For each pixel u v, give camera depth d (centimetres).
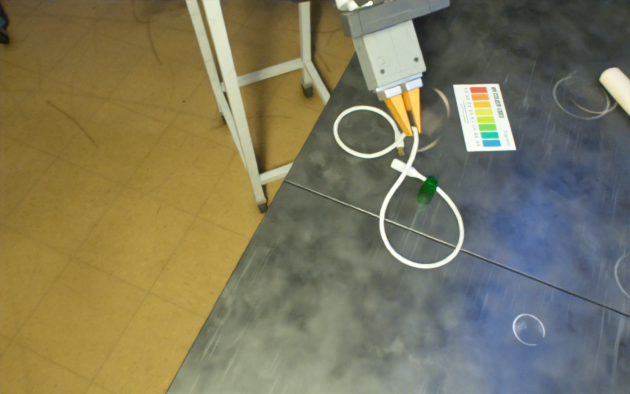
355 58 78.2
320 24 208.1
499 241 63.3
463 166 68.7
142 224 162.5
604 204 66.1
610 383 55.1
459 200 66.1
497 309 59.0
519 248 62.9
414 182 67.4
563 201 66.2
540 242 63.3
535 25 82.3
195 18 136.5
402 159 69.2
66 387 138.0
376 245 62.8
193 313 148.5
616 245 63.2
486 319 58.4
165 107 185.9
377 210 65.3
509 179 67.8
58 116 183.3
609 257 62.4
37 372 139.9
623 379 55.4
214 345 56.6
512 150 70.1
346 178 67.6
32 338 144.4
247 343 56.8
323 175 67.8
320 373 55.3
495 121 72.3
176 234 160.9
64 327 146.0
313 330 57.6
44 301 149.7
